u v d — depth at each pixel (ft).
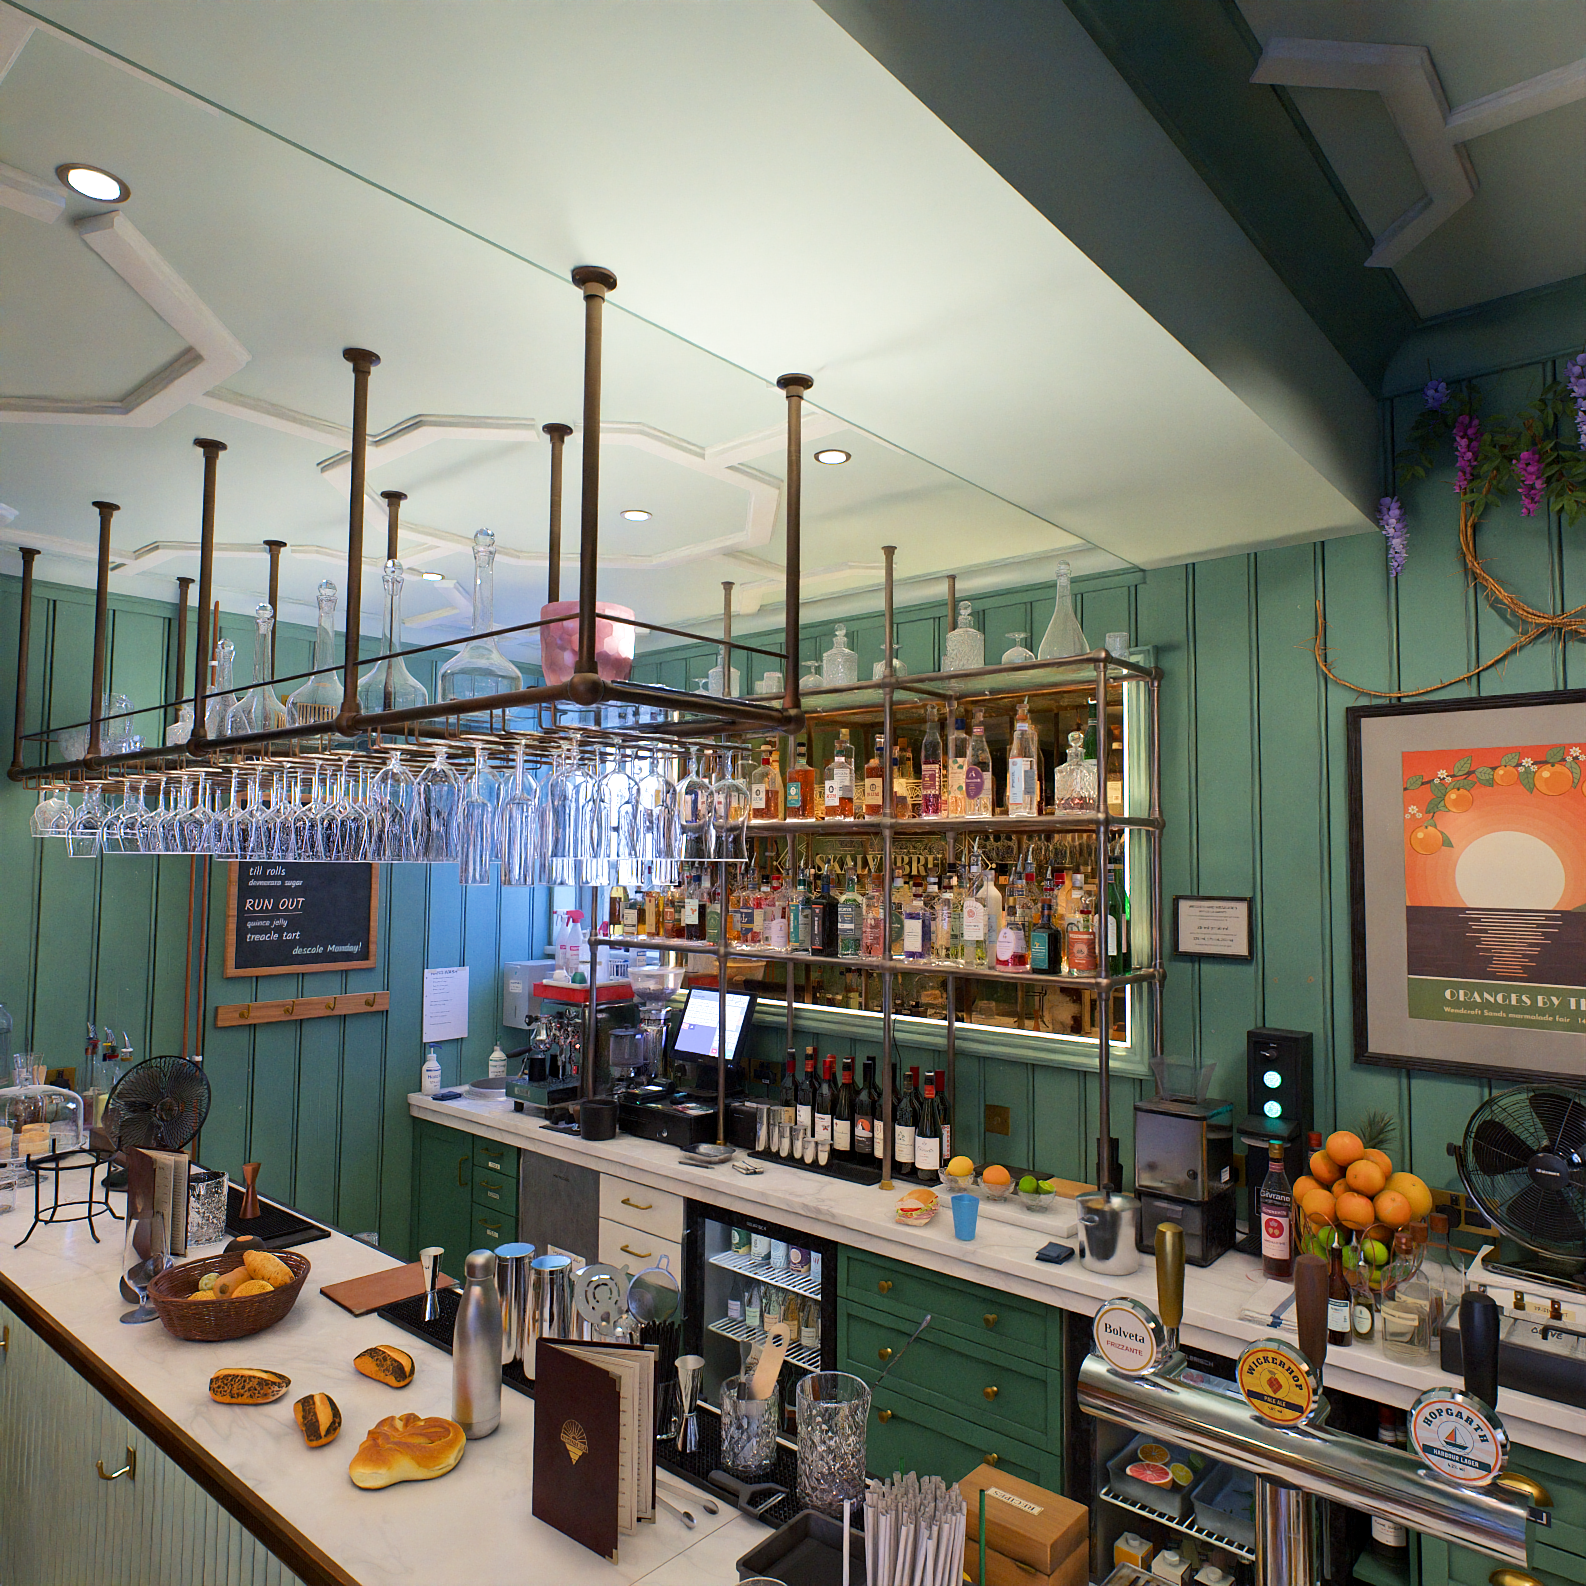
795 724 6.349
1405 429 9.269
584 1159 12.324
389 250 5.722
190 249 5.730
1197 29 5.697
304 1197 13.631
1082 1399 3.829
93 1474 6.612
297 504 9.862
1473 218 7.469
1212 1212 8.725
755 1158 11.681
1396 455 9.001
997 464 7.894
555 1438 4.675
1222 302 6.572
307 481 9.255
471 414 7.826
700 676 14.690
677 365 7.020
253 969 13.191
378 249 5.713
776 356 6.237
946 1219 9.742
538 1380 4.764
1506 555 8.745
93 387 7.433
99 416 7.713
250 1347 6.338
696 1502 4.823
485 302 6.248
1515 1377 6.645
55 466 8.953
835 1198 10.319
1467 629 8.912
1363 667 9.386
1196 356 6.218
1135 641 10.743
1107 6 5.291
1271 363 7.247
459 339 6.696
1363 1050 9.167
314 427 7.923
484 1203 13.615
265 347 6.825
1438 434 8.865
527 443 8.362
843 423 7.714
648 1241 11.663
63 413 7.674
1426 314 8.772
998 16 4.611
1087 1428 8.403
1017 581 11.550
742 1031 12.812
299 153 4.939
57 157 4.984
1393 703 9.154
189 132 4.803
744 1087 13.787
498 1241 13.386
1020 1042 11.208
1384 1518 3.237
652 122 4.268
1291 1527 3.388
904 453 8.269
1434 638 9.046
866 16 3.888
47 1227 8.344
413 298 6.210
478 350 6.839
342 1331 6.563
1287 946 9.667
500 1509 4.783
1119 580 10.841
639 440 8.062
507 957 15.975
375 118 4.260
